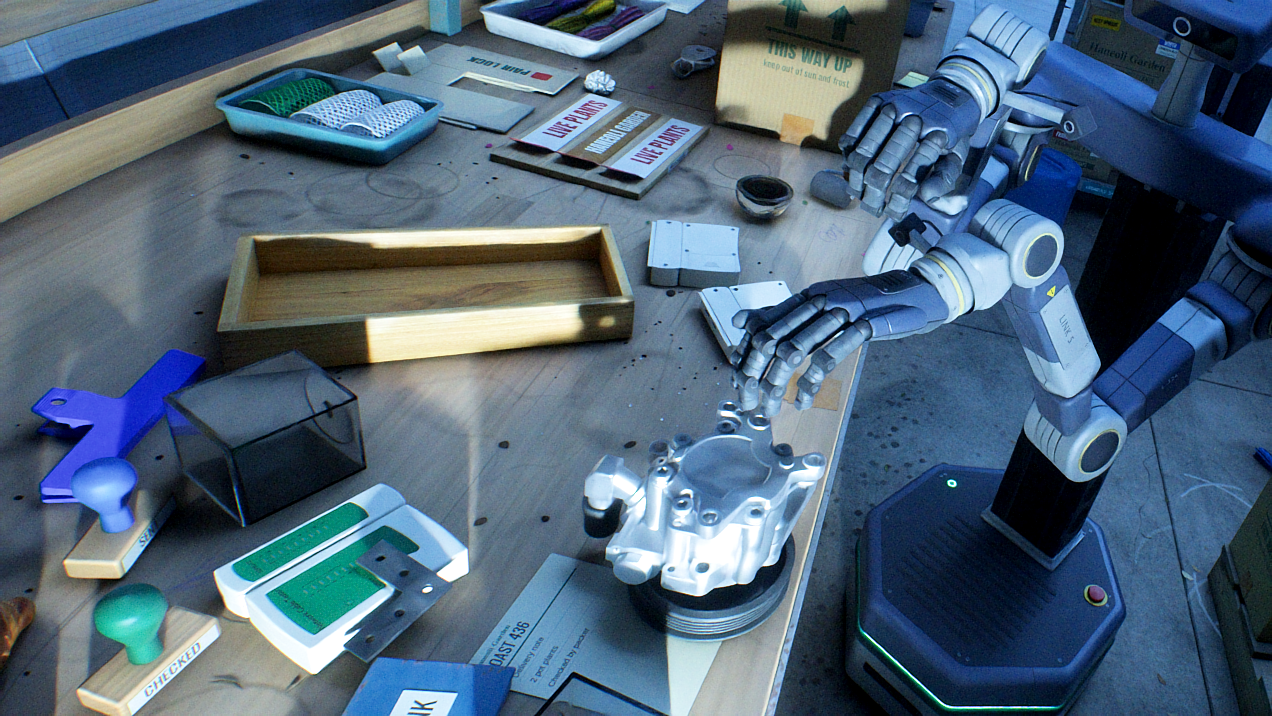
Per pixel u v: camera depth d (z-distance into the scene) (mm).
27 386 614
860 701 1514
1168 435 2471
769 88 1303
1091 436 902
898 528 1567
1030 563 1590
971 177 877
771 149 1313
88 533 525
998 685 1370
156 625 466
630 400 788
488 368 768
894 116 638
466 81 1207
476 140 1084
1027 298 761
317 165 942
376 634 526
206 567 550
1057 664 1420
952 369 2432
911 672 1402
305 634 511
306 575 541
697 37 1621
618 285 849
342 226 870
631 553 584
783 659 621
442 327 743
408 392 718
